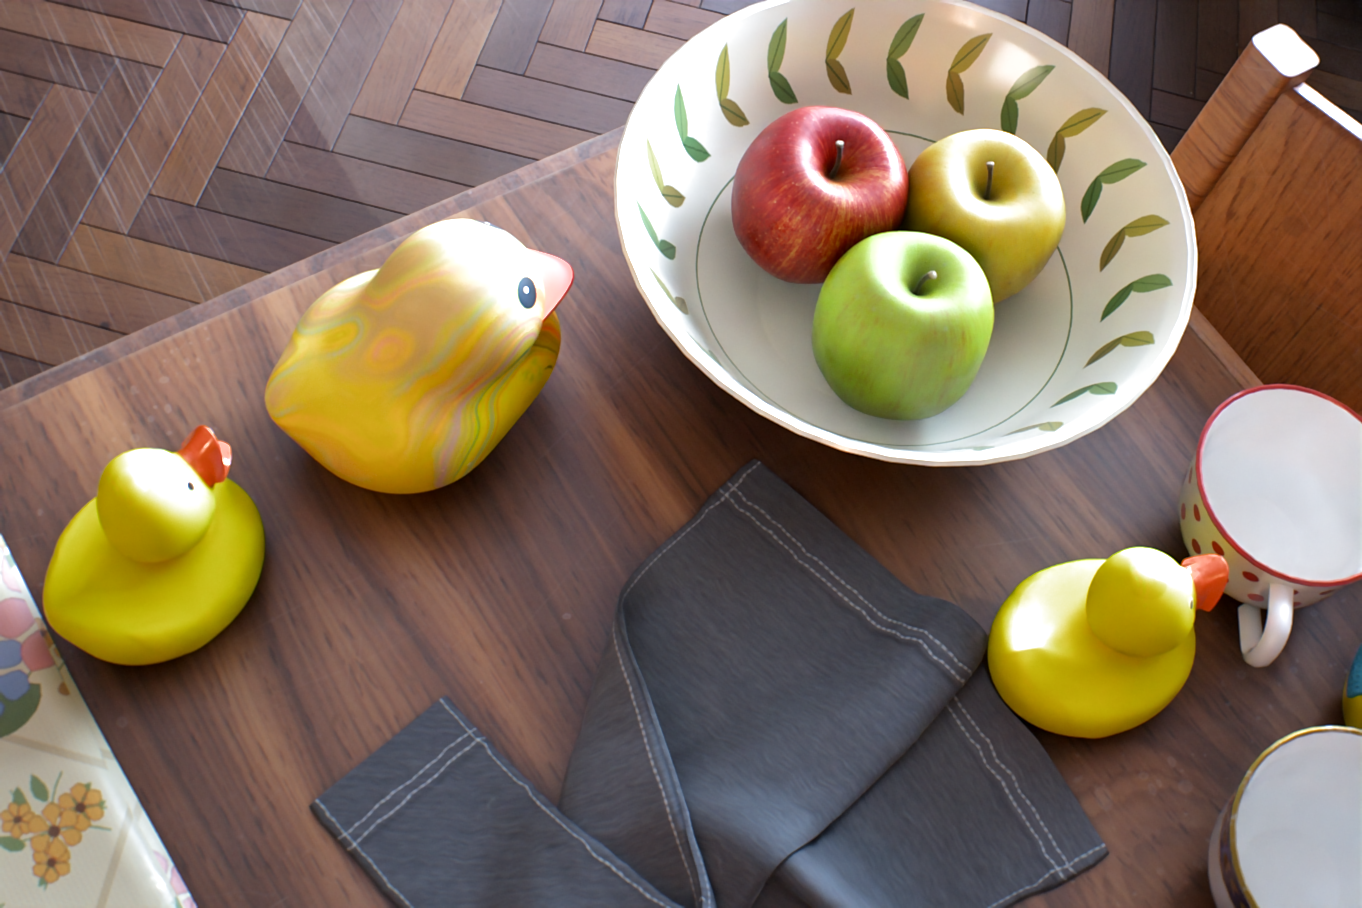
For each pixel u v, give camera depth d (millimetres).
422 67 1686
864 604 615
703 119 668
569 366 654
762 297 680
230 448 545
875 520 640
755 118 692
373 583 584
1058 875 566
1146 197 670
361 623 575
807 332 675
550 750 561
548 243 687
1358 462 643
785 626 604
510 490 617
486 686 570
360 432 563
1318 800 584
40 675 533
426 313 551
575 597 597
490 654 578
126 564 533
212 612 538
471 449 580
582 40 1747
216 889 508
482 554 600
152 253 1492
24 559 560
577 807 537
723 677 587
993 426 641
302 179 1575
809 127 635
